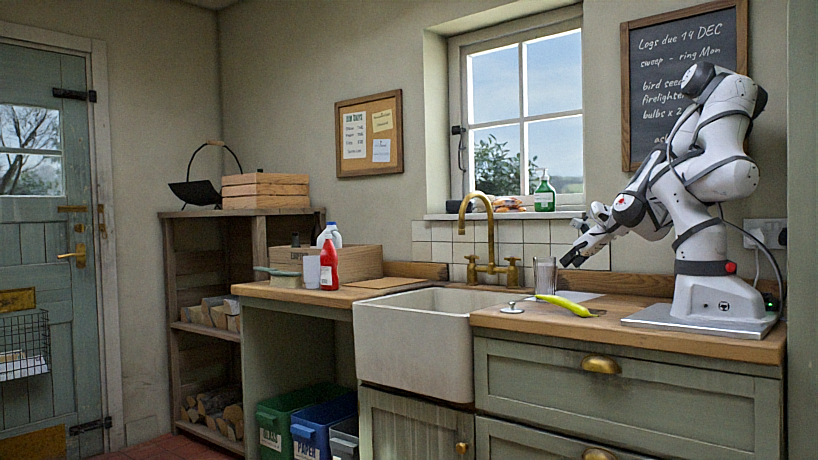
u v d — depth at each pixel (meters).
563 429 1.494
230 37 3.299
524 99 2.321
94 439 2.876
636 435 1.350
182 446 2.975
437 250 2.385
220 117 3.397
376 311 1.835
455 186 2.529
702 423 1.262
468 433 1.665
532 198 2.306
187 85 3.238
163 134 3.133
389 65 2.520
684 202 1.384
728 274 1.334
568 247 2.008
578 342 1.432
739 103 1.385
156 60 3.102
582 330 1.403
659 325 1.326
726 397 1.229
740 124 1.373
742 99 1.388
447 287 2.230
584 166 2.159
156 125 3.104
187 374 3.247
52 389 2.745
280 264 2.466
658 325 1.327
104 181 2.883
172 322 3.101
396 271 2.525
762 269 1.637
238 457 2.822
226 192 2.761
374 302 1.978
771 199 1.615
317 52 2.822
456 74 2.498
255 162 3.199
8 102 2.591
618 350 1.368
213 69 3.360
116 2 2.941
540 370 1.514
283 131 3.024
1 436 2.577
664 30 1.768
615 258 1.910
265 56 3.094
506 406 1.578
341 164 2.733
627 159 1.851
